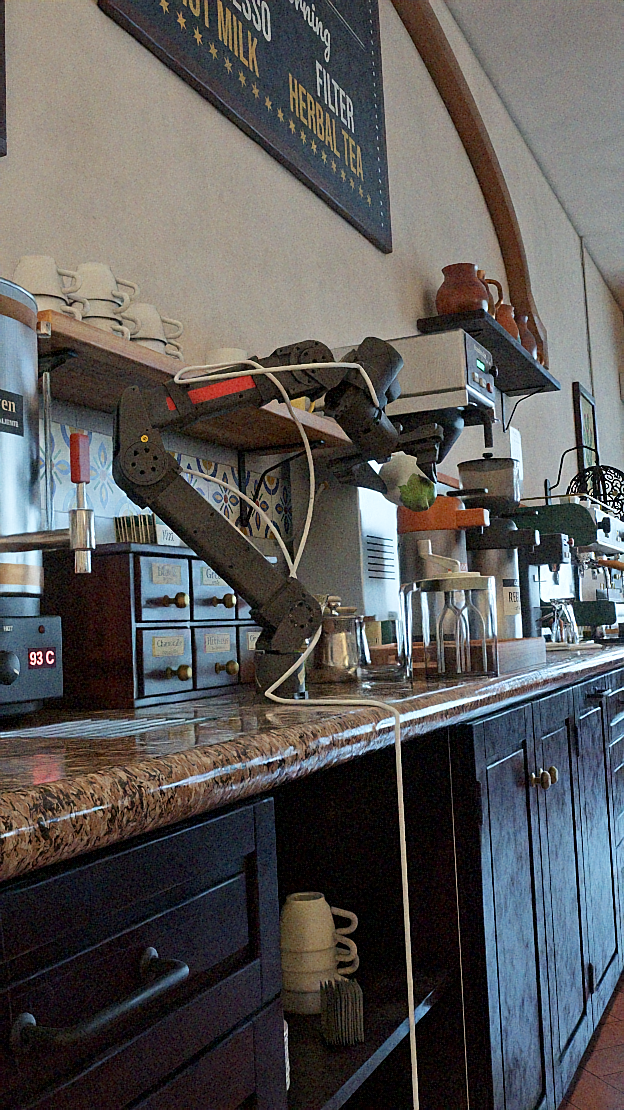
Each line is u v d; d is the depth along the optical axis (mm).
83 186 1921
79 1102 683
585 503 4019
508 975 1664
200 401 1300
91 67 1972
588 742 2440
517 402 4724
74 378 1648
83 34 1956
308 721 1008
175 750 804
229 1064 860
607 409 7785
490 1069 1537
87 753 811
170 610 1382
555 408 5920
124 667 1310
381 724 1129
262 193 2619
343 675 1694
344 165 3079
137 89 2116
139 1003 686
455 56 4495
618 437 8213
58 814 631
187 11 2273
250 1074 890
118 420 1335
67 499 1789
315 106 2908
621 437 8375
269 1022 928
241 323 2460
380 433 1394
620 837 2745
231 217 2454
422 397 2412
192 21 2291
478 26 4595
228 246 2429
